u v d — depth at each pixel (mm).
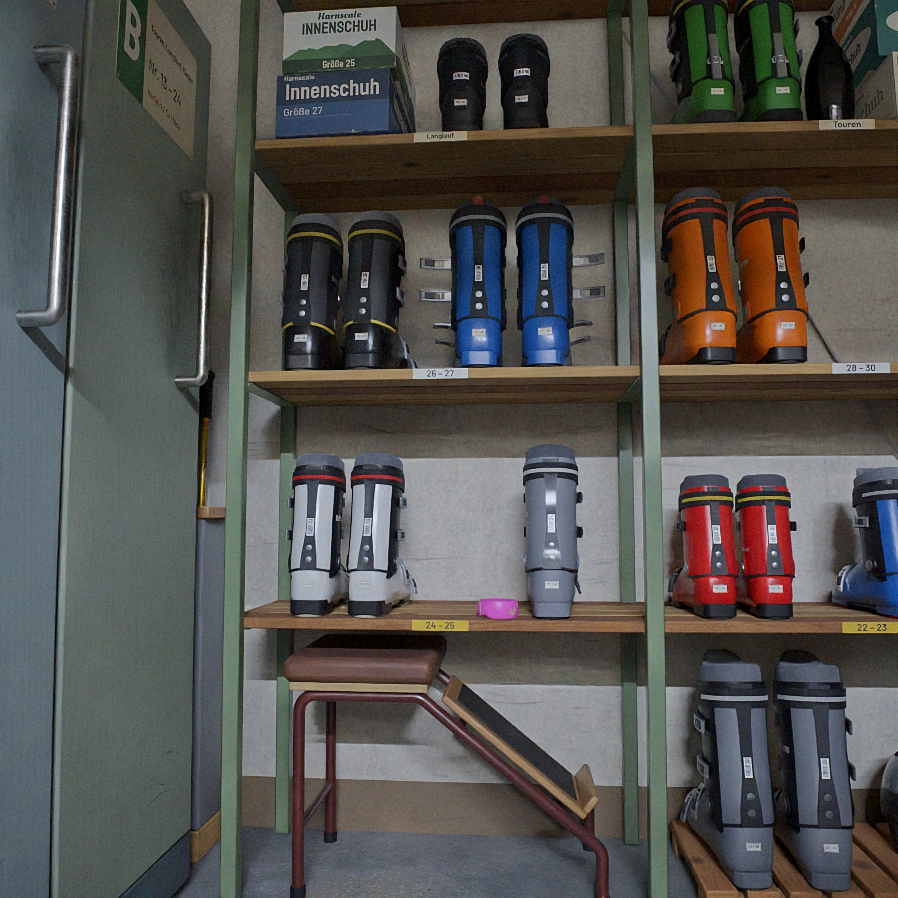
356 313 1512
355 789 1757
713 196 1525
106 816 1160
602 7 1816
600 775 1716
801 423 1746
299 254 1567
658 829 1348
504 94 1553
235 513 1457
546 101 1572
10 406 950
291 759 1761
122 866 1204
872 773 1670
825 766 1377
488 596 1769
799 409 1749
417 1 1797
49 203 1032
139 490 1283
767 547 1441
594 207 1826
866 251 1766
